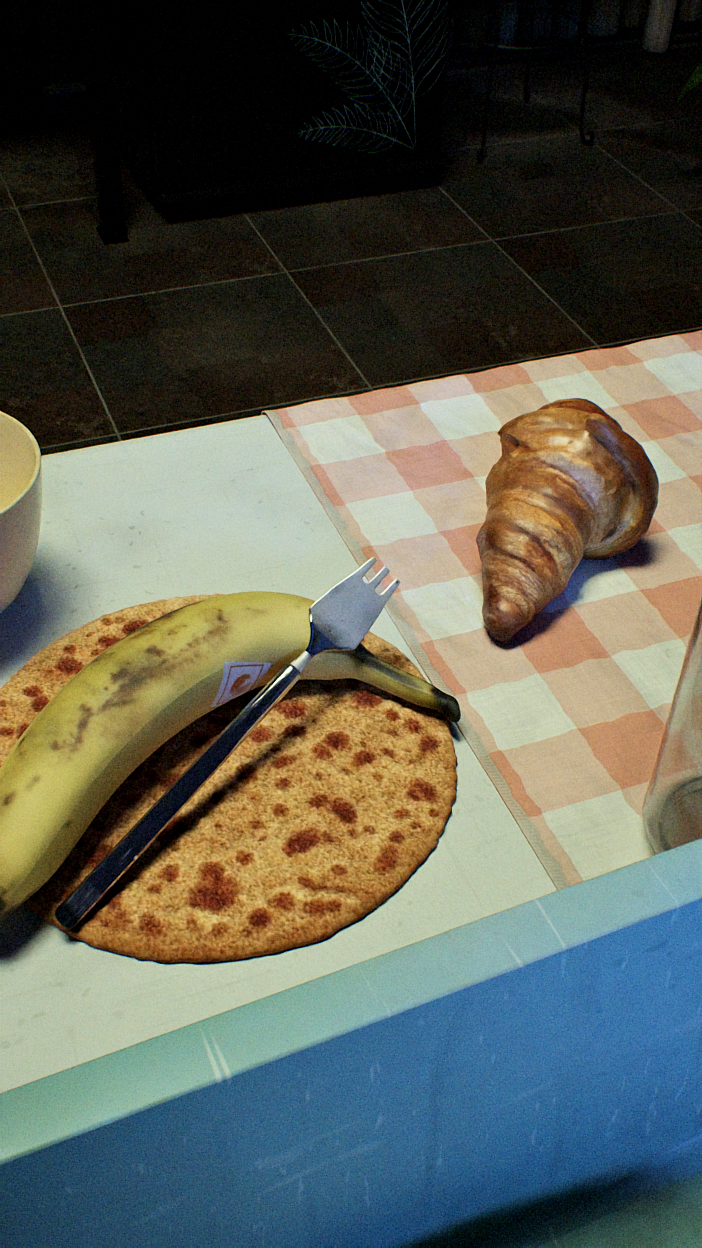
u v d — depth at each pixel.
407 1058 0.298
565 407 0.592
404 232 2.468
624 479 0.563
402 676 0.506
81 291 2.272
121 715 0.452
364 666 0.507
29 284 2.286
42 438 1.945
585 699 0.521
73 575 0.570
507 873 0.459
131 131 2.503
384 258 2.390
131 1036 0.409
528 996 0.305
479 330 2.208
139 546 0.586
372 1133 0.309
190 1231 0.300
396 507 0.610
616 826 0.474
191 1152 0.284
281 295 2.279
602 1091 0.343
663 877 0.315
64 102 2.761
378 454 0.641
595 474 0.554
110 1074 0.274
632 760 0.498
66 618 0.550
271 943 0.431
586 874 0.458
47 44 2.770
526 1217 0.362
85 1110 0.268
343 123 2.427
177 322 2.203
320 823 0.467
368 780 0.482
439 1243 0.351
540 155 2.745
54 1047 0.406
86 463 0.631
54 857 0.429
